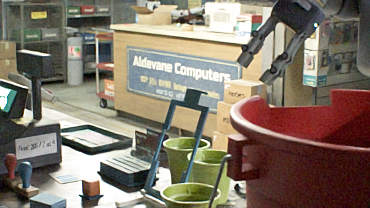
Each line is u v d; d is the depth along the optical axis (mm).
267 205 557
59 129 1308
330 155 474
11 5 7719
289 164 512
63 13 7733
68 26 8344
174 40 5065
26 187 1124
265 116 709
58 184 1198
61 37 7724
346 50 4739
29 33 7530
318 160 491
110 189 1176
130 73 5611
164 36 5163
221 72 4659
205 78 4811
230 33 4793
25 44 7952
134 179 1205
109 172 1245
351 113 738
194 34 4814
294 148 494
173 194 951
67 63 7912
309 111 733
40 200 1062
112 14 8251
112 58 8375
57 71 8182
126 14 8960
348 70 4803
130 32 5545
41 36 7677
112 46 8341
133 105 5652
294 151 494
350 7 1448
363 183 476
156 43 5262
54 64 7847
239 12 4686
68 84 7793
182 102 1081
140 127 5530
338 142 741
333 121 741
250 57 1167
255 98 677
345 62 4776
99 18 8659
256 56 4363
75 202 1101
